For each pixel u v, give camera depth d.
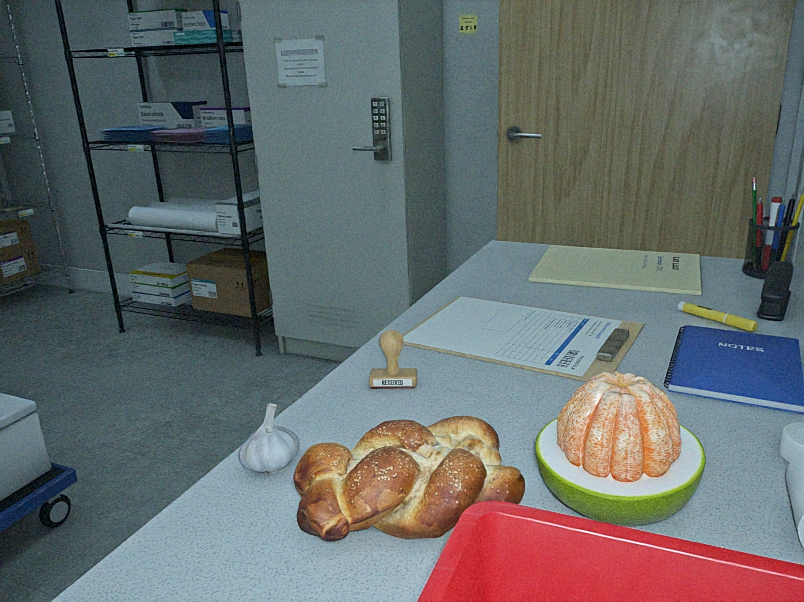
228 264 3.238
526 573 0.433
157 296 3.438
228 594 0.546
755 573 0.374
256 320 3.133
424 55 2.651
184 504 0.661
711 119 2.366
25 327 3.671
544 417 0.791
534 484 0.669
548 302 1.152
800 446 0.672
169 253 3.797
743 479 0.664
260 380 2.945
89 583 0.564
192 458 2.381
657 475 0.583
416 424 0.644
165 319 3.702
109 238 4.022
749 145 2.345
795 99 2.293
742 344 0.933
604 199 2.607
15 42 3.699
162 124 3.374
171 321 3.670
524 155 2.678
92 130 3.794
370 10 2.446
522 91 2.600
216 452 2.412
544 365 0.914
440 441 0.664
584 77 2.492
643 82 2.416
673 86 2.381
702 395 0.822
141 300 3.495
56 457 2.422
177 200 3.469
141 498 2.172
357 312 2.911
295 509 0.647
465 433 0.676
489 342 0.994
